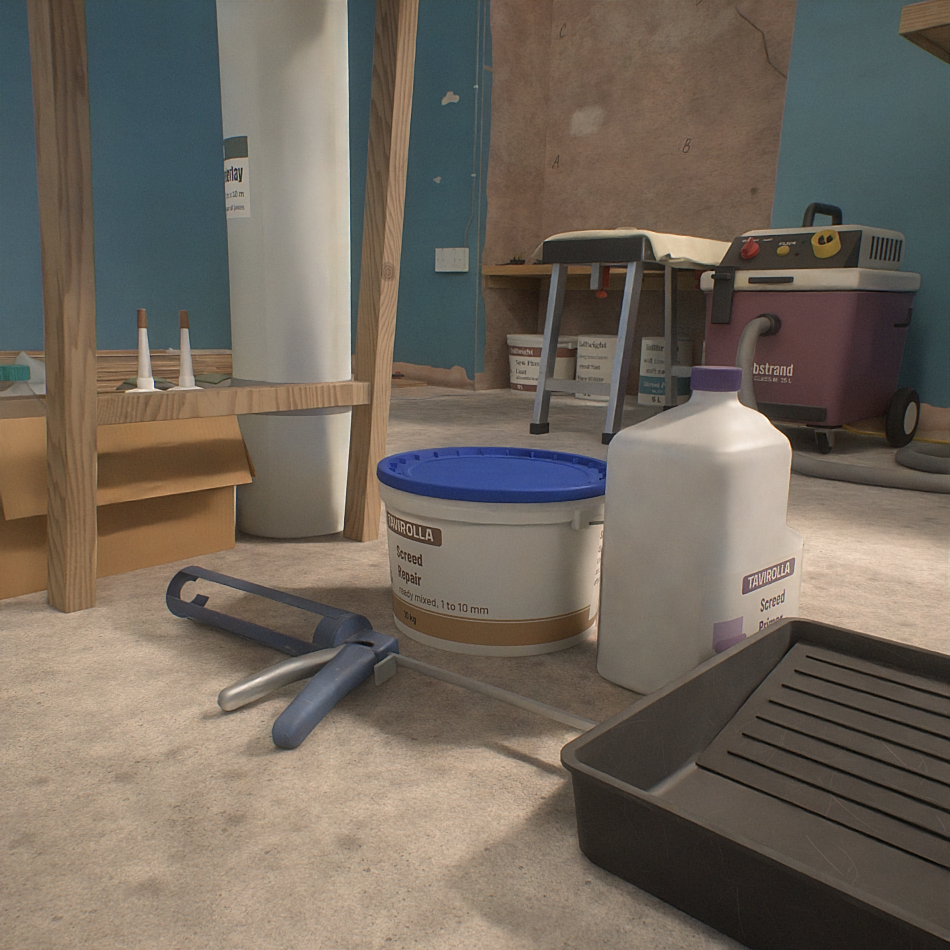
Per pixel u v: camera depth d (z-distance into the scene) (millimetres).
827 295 2059
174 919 514
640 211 3407
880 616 1041
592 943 502
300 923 511
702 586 750
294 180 1205
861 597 1106
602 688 817
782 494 799
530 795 640
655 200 3361
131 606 1004
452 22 3412
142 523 1131
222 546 1222
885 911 438
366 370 1229
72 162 876
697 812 624
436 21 3463
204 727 729
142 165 3588
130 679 817
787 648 816
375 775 660
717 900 507
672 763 665
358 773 663
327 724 735
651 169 3359
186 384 1187
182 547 1177
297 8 1171
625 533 791
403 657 786
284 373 1247
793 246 2156
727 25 3121
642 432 785
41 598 1027
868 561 1264
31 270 3343
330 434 1291
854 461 2089
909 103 2427
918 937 437
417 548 883
